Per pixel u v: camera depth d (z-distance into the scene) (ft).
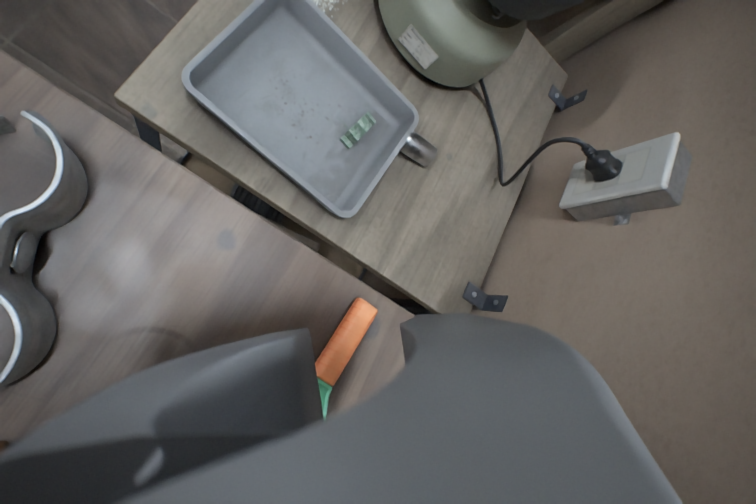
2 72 0.633
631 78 1.779
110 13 2.946
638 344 1.102
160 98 1.212
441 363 0.170
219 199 0.770
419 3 1.391
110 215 0.685
